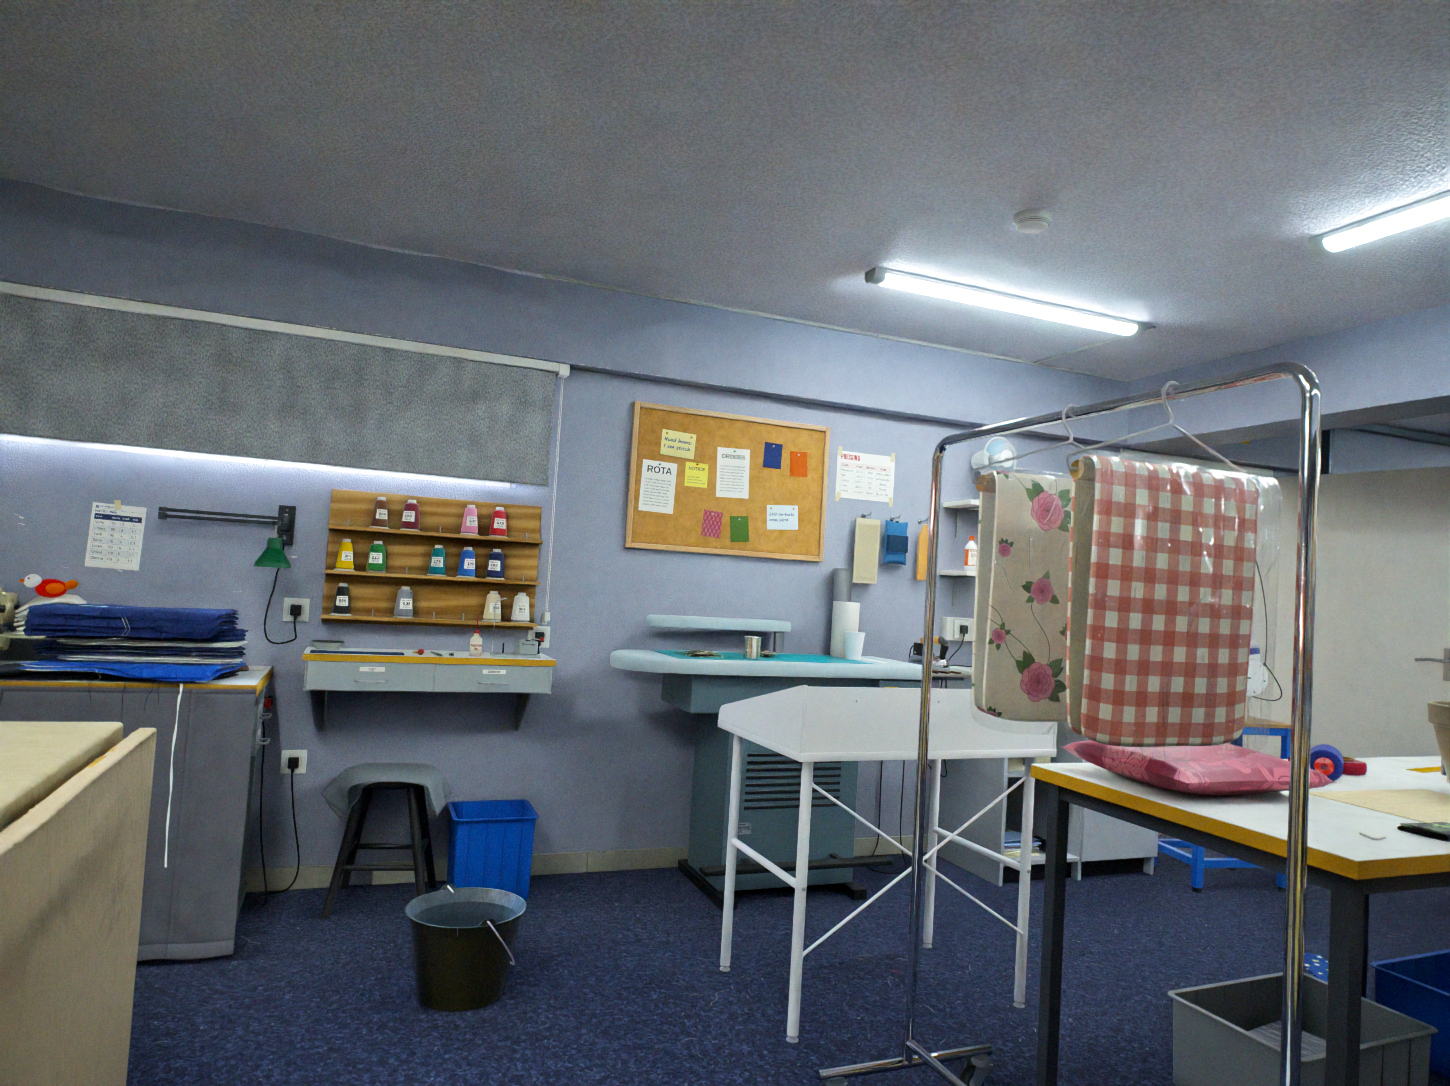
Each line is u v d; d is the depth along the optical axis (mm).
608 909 3302
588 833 3721
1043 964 2217
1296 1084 1290
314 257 3315
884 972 2894
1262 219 2728
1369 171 2401
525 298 3591
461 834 3255
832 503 4162
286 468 3340
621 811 3774
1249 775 1935
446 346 3494
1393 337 3513
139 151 2723
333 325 3334
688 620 3769
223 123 2516
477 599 3566
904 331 4096
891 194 2709
